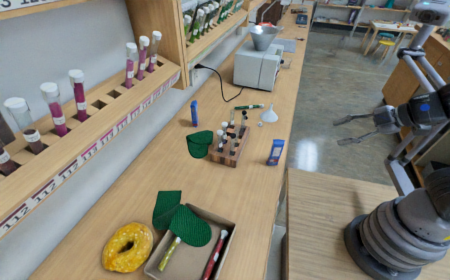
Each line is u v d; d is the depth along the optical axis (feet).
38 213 1.461
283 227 4.323
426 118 1.134
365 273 2.072
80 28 1.364
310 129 7.397
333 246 2.253
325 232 2.363
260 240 1.731
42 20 1.155
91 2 1.390
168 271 1.541
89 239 1.701
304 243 2.268
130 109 1.376
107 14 1.524
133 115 1.460
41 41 1.176
